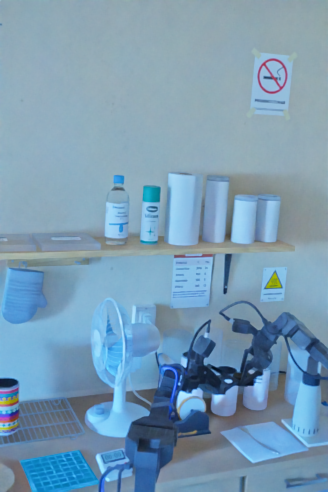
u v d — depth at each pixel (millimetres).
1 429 1783
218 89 2057
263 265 2272
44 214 1934
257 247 2009
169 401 1405
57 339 2041
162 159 2038
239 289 2257
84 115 1913
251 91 2102
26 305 1931
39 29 1811
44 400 2023
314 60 2164
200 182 1945
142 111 1978
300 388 1918
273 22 2076
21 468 1670
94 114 1924
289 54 2124
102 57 1895
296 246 2307
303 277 2349
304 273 2347
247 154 2149
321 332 2438
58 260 1967
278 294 2321
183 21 1963
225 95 2071
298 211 2277
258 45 2075
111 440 1840
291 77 2146
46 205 1931
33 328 2003
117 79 1926
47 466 1680
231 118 2097
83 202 1972
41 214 1931
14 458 1715
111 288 2072
